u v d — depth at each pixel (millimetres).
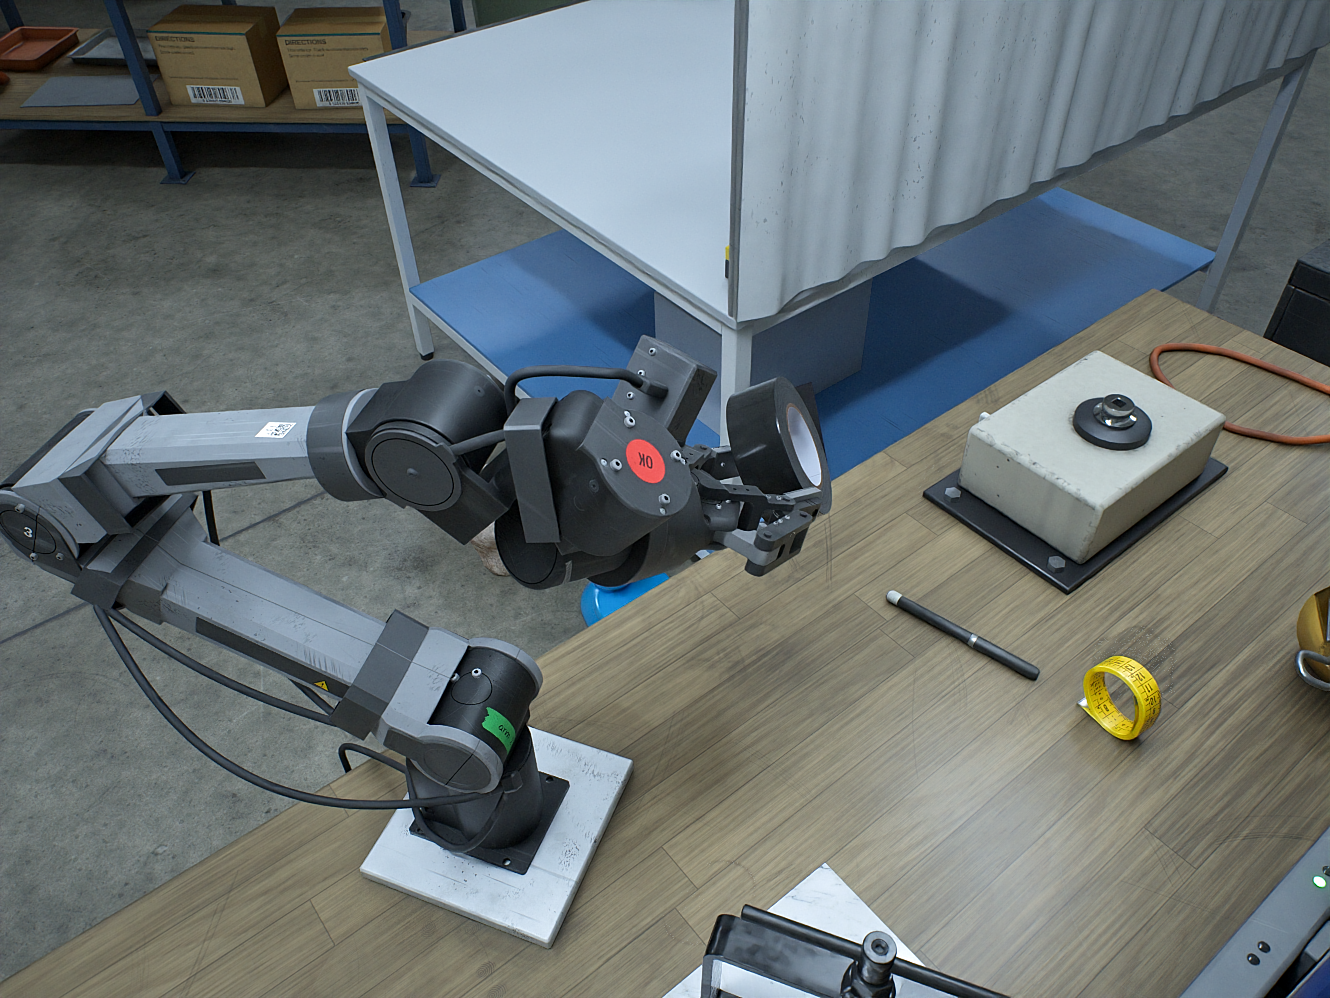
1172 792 789
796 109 1363
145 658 2077
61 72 3757
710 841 767
